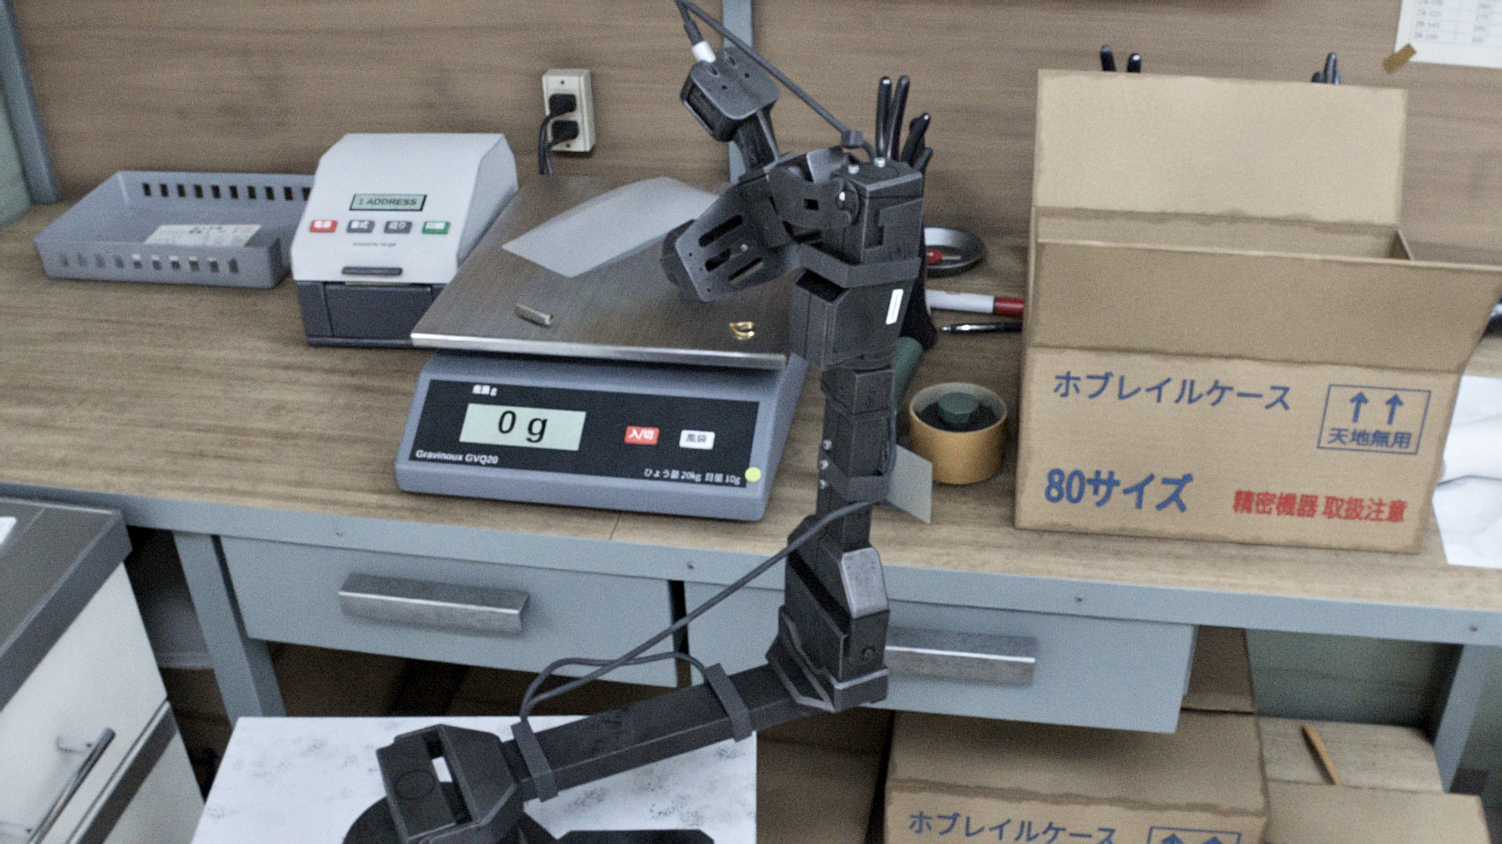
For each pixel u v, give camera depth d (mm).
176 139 1739
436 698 1975
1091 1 1468
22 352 1476
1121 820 1454
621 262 1344
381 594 1234
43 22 1685
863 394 926
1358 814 1588
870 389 927
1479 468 1194
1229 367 1073
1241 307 1017
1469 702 1782
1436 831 1560
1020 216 1605
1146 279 1007
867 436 948
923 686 1211
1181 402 1095
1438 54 1426
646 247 1368
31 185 1790
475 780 957
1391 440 1082
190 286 1586
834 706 1017
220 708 1554
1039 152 1281
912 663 1166
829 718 1819
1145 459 1126
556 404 1225
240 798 1137
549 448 1206
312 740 1191
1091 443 1126
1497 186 1485
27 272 1636
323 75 1661
